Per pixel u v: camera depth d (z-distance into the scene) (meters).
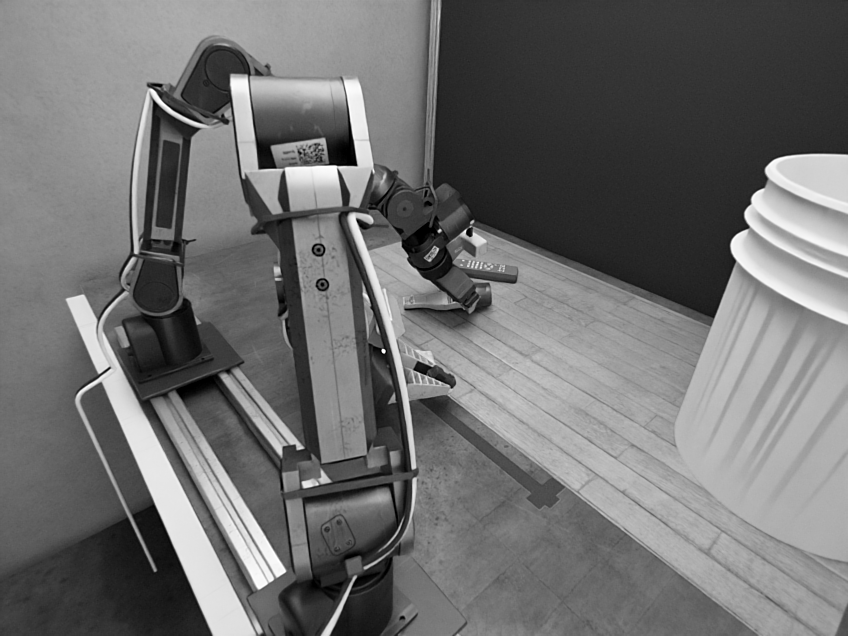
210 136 1.021
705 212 0.879
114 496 1.245
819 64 0.698
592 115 0.983
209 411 0.659
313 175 0.283
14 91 0.794
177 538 0.502
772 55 0.735
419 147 1.404
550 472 0.591
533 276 1.052
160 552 1.219
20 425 1.023
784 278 0.445
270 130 0.301
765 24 0.729
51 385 1.029
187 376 0.664
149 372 0.660
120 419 0.643
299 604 0.337
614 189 0.998
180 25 0.903
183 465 0.579
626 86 0.913
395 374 0.295
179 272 0.603
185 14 0.900
